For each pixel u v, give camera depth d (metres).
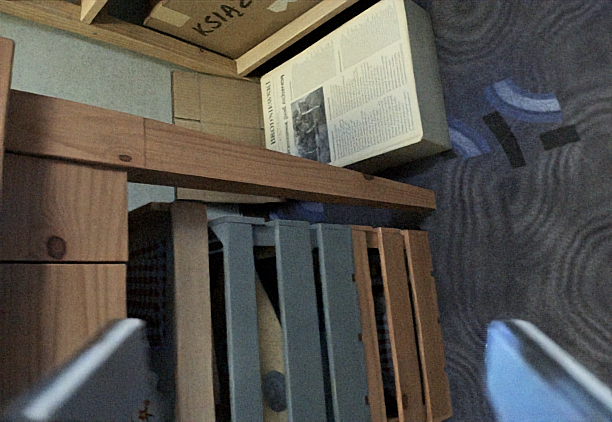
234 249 0.537
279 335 0.705
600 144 0.671
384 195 0.743
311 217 1.105
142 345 0.120
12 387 0.331
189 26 1.019
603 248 0.658
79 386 0.086
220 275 0.833
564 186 0.707
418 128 0.781
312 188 0.616
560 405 0.080
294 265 0.602
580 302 0.676
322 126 0.948
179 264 0.525
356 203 0.732
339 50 0.930
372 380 0.673
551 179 0.722
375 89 0.854
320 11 0.966
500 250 0.773
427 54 0.856
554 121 0.724
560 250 0.704
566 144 0.708
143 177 0.472
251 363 0.523
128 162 0.431
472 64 0.835
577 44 0.701
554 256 0.710
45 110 0.384
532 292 0.730
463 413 0.795
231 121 1.141
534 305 0.726
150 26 1.007
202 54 1.105
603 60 0.671
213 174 0.500
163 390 0.558
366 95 0.869
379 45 0.856
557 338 0.695
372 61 0.865
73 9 0.888
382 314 0.820
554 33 0.729
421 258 0.839
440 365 0.812
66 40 0.934
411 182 0.909
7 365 0.332
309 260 0.624
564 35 0.717
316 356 0.598
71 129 0.398
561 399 0.080
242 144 0.540
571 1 0.710
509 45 0.786
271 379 0.699
